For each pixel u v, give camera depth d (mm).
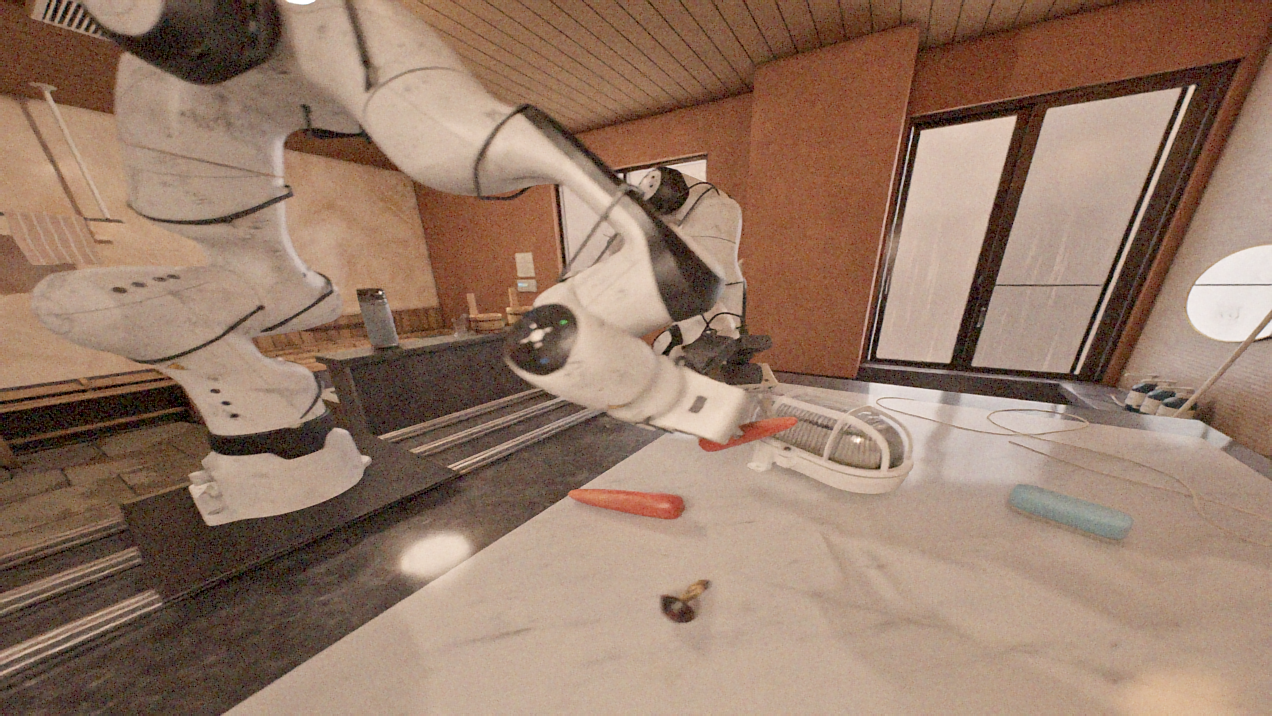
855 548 444
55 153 2250
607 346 277
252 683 307
